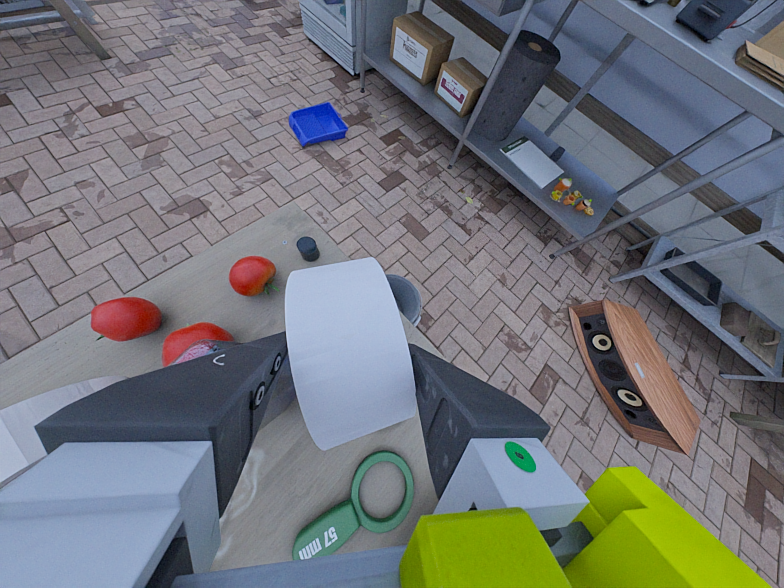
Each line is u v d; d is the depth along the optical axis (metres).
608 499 0.052
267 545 0.205
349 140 1.520
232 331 0.261
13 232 0.979
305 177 1.348
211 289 0.273
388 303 0.090
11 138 1.123
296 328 0.080
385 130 1.615
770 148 0.679
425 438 0.075
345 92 1.679
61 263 0.970
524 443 0.055
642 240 1.579
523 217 1.546
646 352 1.069
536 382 1.149
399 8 1.592
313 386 0.077
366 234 1.283
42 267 0.952
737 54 0.690
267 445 0.230
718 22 0.658
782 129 0.638
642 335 1.100
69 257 0.984
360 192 1.380
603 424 1.135
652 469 1.098
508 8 0.934
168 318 0.254
